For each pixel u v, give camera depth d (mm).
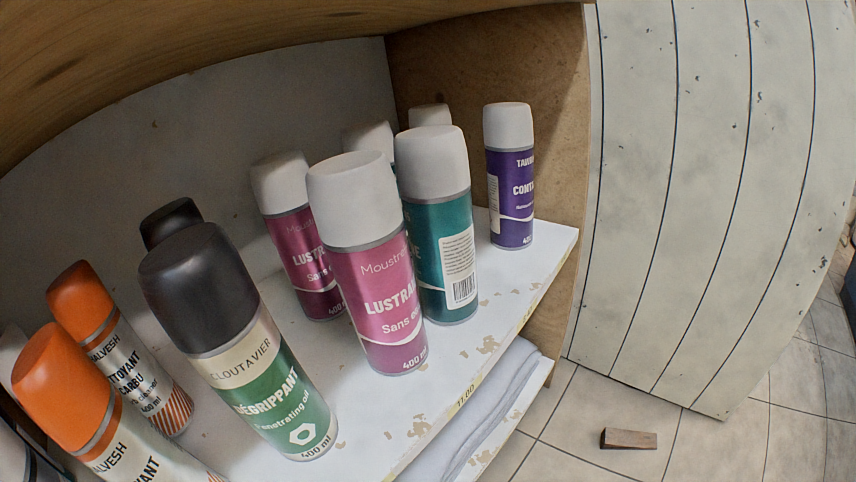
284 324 369
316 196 196
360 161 203
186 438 219
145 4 86
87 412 77
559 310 557
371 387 275
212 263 132
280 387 173
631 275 516
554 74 364
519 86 409
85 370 89
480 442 462
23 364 52
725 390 398
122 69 153
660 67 319
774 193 245
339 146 518
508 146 358
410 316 258
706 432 418
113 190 259
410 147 240
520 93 414
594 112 438
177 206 214
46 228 183
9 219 128
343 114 506
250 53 344
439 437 431
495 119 349
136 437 106
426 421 237
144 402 191
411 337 266
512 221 410
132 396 182
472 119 492
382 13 320
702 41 245
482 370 277
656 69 325
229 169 384
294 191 287
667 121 352
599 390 638
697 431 434
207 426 236
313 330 354
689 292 428
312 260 324
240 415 169
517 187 384
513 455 555
